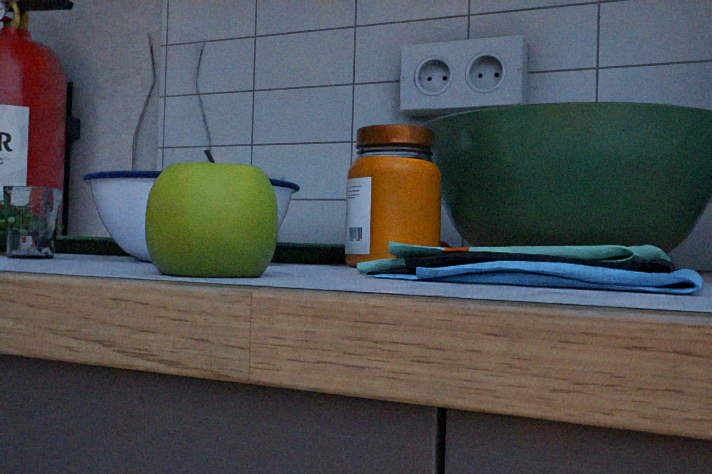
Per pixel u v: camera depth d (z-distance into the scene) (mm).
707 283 444
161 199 336
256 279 337
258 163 968
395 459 277
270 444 299
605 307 243
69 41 1117
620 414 226
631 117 512
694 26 761
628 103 510
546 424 255
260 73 970
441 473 279
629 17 787
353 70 916
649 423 222
